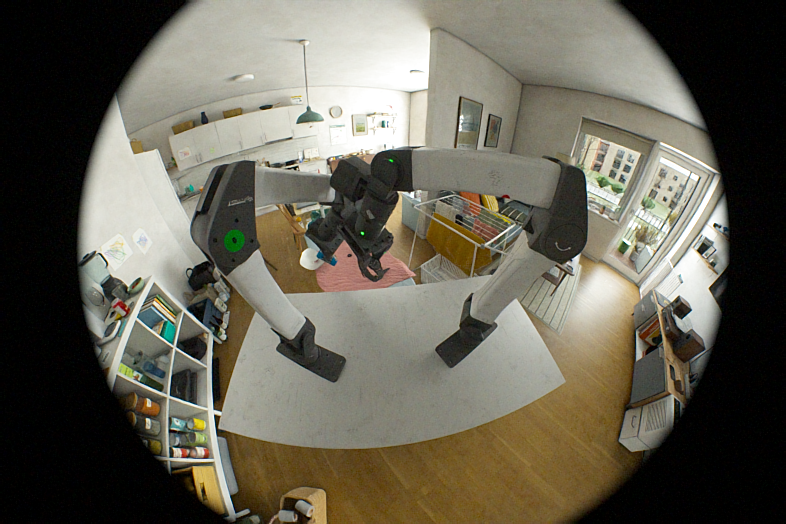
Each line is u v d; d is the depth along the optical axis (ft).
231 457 1.493
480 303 1.042
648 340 2.765
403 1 2.222
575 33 1.732
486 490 1.553
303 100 9.586
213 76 3.468
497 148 8.500
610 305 4.827
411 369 1.236
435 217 4.289
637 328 3.331
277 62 4.566
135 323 1.152
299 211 5.498
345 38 3.925
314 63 5.652
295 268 6.649
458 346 1.359
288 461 1.870
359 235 1.131
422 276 6.071
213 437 1.453
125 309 1.004
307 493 1.260
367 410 0.969
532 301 5.466
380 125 14.193
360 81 9.819
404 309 1.706
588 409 2.324
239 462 1.482
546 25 1.960
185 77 2.465
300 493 1.209
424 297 1.828
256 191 0.583
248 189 0.518
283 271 6.466
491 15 2.312
